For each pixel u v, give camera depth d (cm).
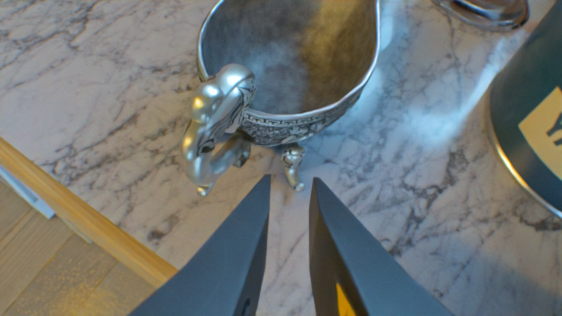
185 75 20.5
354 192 18.3
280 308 15.6
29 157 17.5
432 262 17.1
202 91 9.7
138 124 18.9
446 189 18.8
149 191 17.4
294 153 16.6
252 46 18.9
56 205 18.1
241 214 8.0
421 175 19.1
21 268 99.1
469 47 23.6
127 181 17.5
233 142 14.5
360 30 17.9
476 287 16.7
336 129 19.8
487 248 17.6
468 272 17.0
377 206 18.1
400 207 18.2
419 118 20.7
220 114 10.5
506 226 18.2
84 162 17.7
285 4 19.1
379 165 19.1
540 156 17.5
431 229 17.8
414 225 17.8
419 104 21.1
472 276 16.9
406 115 20.7
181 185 17.7
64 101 19.1
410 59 22.6
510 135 18.9
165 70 20.5
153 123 19.0
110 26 21.6
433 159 19.6
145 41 21.3
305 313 15.6
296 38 20.0
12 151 17.7
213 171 12.3
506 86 19.4
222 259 6.6
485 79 22.5
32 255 101.0
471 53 23.4
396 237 17.5
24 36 20.8
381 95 21.1
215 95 9.8
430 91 21.6
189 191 17.6
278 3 18.9
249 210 8.1
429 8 24.9
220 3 16.4
